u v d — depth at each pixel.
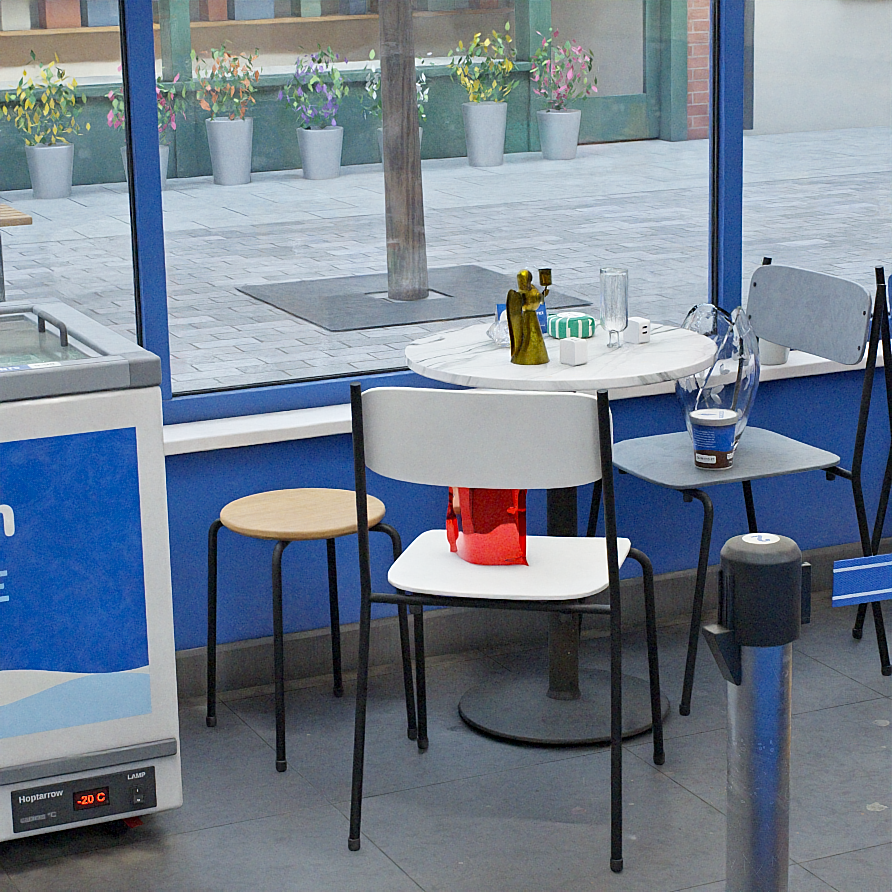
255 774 4.278
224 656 4.707
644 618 5.116
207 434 4.577
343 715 4.573
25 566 3.744
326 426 4.665
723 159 5.090
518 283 4.219
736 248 5.149
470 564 3.995
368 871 3.845
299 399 4.780
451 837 3.975
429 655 4.907
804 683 4.696
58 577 3.772
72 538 3.768
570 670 4.521
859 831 3.962
